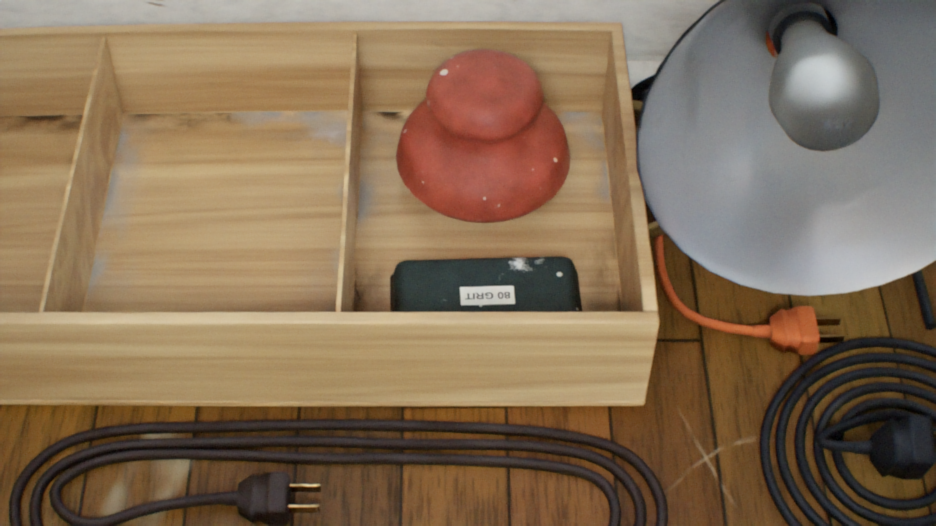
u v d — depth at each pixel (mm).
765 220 817
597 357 782
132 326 760
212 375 793
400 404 814
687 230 785
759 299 867
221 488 782
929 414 808
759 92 828
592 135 946
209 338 768
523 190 868
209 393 806
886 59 805
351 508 775
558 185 888
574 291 833
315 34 909
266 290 863
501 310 822
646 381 799
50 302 780
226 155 934
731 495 780
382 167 927
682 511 774
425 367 788
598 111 961
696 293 869
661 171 768
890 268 799
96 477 785
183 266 875
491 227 895
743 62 817
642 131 738
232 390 803
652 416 813
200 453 789
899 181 810
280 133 947
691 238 787
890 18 783
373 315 761
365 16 940
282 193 913
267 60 925
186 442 793
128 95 947
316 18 941
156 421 809
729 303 864
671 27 948
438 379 796
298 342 771
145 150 937
